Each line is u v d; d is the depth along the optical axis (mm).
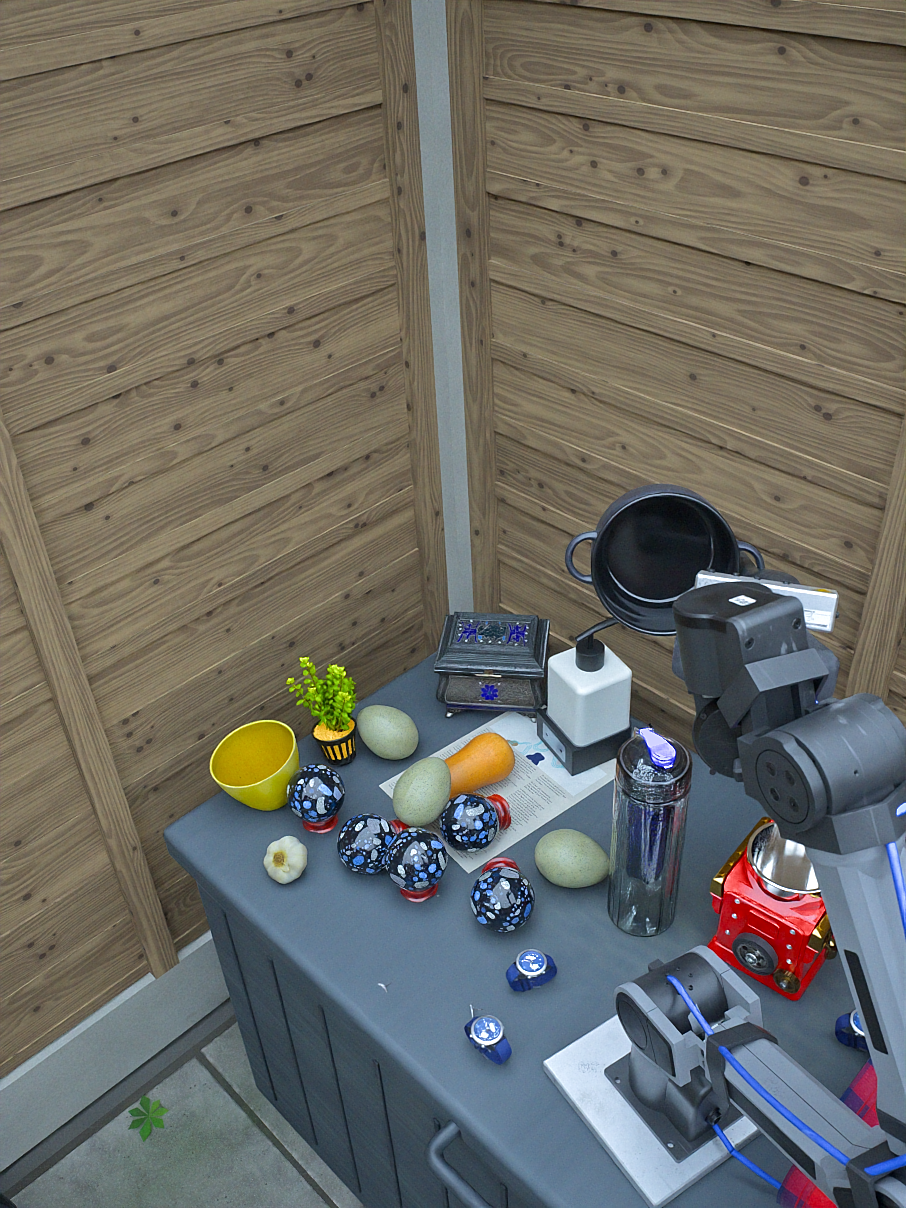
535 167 1252
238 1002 1437
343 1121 1320
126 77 1046
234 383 1282
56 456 1161
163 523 1291
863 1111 863
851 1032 998
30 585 1183
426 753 1347
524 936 1133
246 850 1241
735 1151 919
